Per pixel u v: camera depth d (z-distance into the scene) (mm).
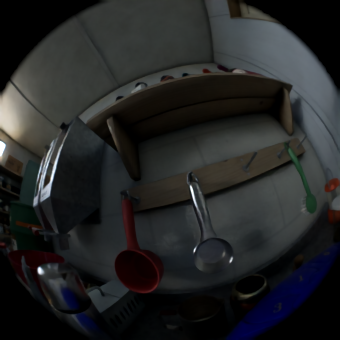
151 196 282
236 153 296
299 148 206
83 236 305
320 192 129
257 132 303
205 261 164
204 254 172
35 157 905
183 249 234
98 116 233
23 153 590
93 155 368
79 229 321
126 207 216
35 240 170
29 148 711
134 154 336
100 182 376
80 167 288
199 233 242
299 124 247
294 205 180
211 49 532
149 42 439
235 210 241
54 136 926
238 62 417
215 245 176
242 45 242
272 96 227
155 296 166
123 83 794
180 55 618
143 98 232
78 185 263
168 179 289
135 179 323
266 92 217
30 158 775
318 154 164
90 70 501
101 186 368
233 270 175
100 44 293
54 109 615
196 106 288
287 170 226
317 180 152
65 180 215
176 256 230
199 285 178
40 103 400
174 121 333
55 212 163
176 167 324
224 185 249
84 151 319
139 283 151
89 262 255
